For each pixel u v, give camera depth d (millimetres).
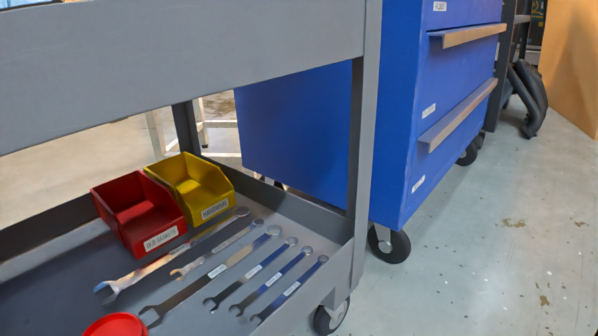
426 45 490
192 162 735
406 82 507
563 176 1043
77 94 151
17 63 127
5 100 127
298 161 756
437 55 542
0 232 509
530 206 902
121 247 551
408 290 668
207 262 509
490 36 887
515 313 577
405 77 506
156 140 1074
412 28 470
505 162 1176
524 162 1165
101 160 1433
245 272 484
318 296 418
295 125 721
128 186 667
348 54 324
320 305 548
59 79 143
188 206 580
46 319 404
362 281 703
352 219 492
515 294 620
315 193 753
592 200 888
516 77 1448
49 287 461
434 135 574
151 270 486
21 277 480
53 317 408
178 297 436
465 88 767
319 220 544
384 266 739
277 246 535
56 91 143
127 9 158
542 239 763
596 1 1195
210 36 200
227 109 2103
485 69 928
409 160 561
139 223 611
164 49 179
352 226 494
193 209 647
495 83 990
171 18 177
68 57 143
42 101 139
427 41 489
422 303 632
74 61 146
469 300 624
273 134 786
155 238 535
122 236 534
